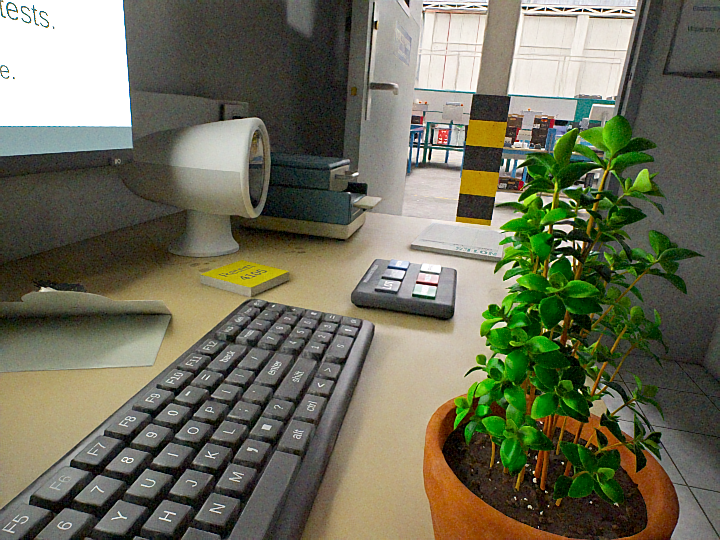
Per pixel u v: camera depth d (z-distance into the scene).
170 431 0.274
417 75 23.332
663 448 1.534
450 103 10.013
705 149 1.905
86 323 0.448
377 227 0.944
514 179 6.371
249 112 1.210
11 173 0.406
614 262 0.168
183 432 0.274
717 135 1.883
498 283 0.656
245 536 0.214
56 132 0.443
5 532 0.201
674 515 0.168
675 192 1.971
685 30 1.799
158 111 0.774
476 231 0.936
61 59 0.438
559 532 0.169
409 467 0.293
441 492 0.179
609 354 0.181
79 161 0.475
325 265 0.679
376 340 0.459
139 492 0.230
